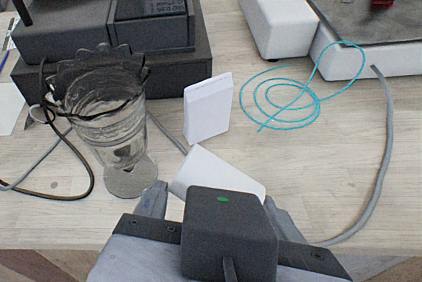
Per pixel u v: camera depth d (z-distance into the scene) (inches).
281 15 22.58
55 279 32.06
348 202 16.16
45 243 17.25
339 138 18.99
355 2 22.15
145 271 3.91
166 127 21.86
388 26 19.62
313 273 4.12
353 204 16.05
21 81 22.98
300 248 4.75
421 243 14.41
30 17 20.91
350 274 23.61
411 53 19.57
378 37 19.02
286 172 17.91
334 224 15.50
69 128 22.93
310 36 22.61
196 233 3.75
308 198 16.62
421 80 21.30
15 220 18.42
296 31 22.34
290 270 4.13
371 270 22.32
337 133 19.27
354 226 15.10
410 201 15.77
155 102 23.85
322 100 21.37
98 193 18.88
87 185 19.41
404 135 18.48
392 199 15.96
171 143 20.77
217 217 3.91
